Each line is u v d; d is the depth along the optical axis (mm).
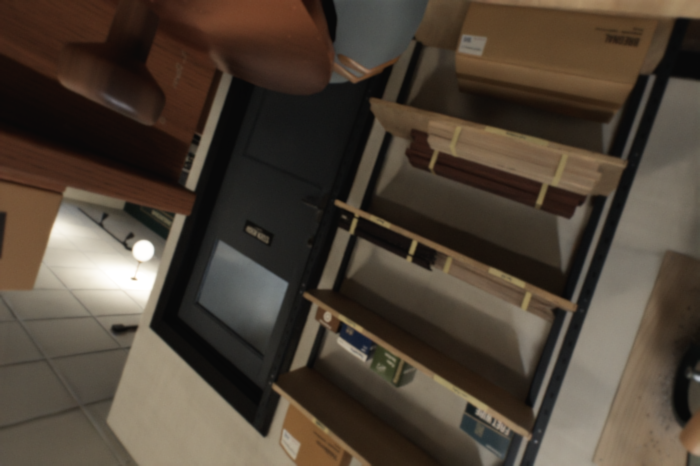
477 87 1473
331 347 1756
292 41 85
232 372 2061
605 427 1230
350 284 1758
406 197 1690
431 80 1718
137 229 7289
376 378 1630
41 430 2192
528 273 1410
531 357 1364
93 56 82
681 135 1255
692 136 1240
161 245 6967
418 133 1511
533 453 1025
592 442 1245
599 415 1246
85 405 2515
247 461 1883
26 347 2794
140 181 245
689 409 1038
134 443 2296
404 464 1323
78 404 2491
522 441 1339
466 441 1425
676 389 1108
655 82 1020
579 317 1022
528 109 1498
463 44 1320
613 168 1065
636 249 1266
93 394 2642
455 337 1500
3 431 2081
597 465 1230
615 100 1166
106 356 3114
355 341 1388
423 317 1573
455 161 1421
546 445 1303
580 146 1391
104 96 84
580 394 1279
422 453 1453
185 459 2081
